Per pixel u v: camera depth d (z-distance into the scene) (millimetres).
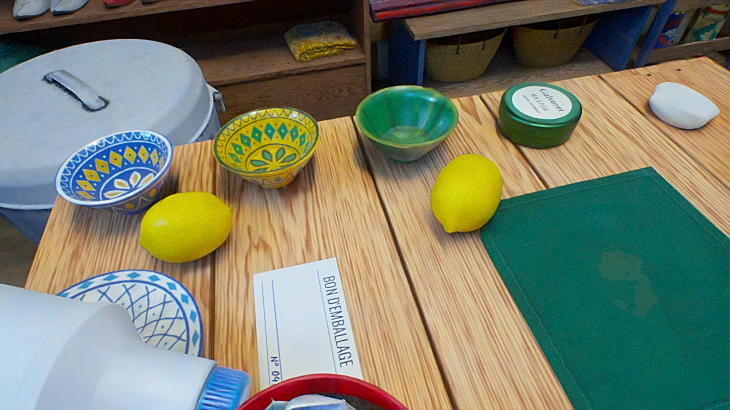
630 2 1528
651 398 258
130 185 390
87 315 217
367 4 1470
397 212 369
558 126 393
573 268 321
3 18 1321
